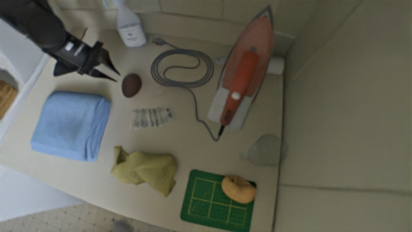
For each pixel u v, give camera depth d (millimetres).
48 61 580
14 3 219
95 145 415
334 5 291
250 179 412
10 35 427
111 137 444
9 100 468
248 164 425
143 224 1141
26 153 419
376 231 144
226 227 369
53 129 408
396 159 142
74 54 302
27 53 487
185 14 493
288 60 519
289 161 389
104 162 420
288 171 382
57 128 410
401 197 131
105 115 454
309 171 299
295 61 463
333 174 233
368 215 157
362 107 201
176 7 474
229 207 386
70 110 429
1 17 220
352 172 197
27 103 478
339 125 243
